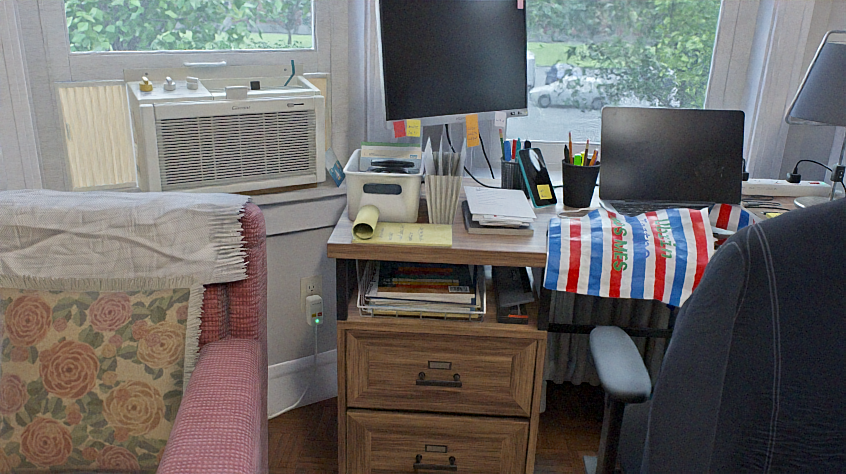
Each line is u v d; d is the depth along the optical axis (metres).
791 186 1.820
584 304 2.051
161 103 1.654
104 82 1.720
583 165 1.640
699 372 0.887
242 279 1.353
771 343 0.892
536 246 1.413
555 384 2.335
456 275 1.587
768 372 0.905
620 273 1.365
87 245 1.306
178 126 1.679
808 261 0.840
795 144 2.070
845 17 1.924
